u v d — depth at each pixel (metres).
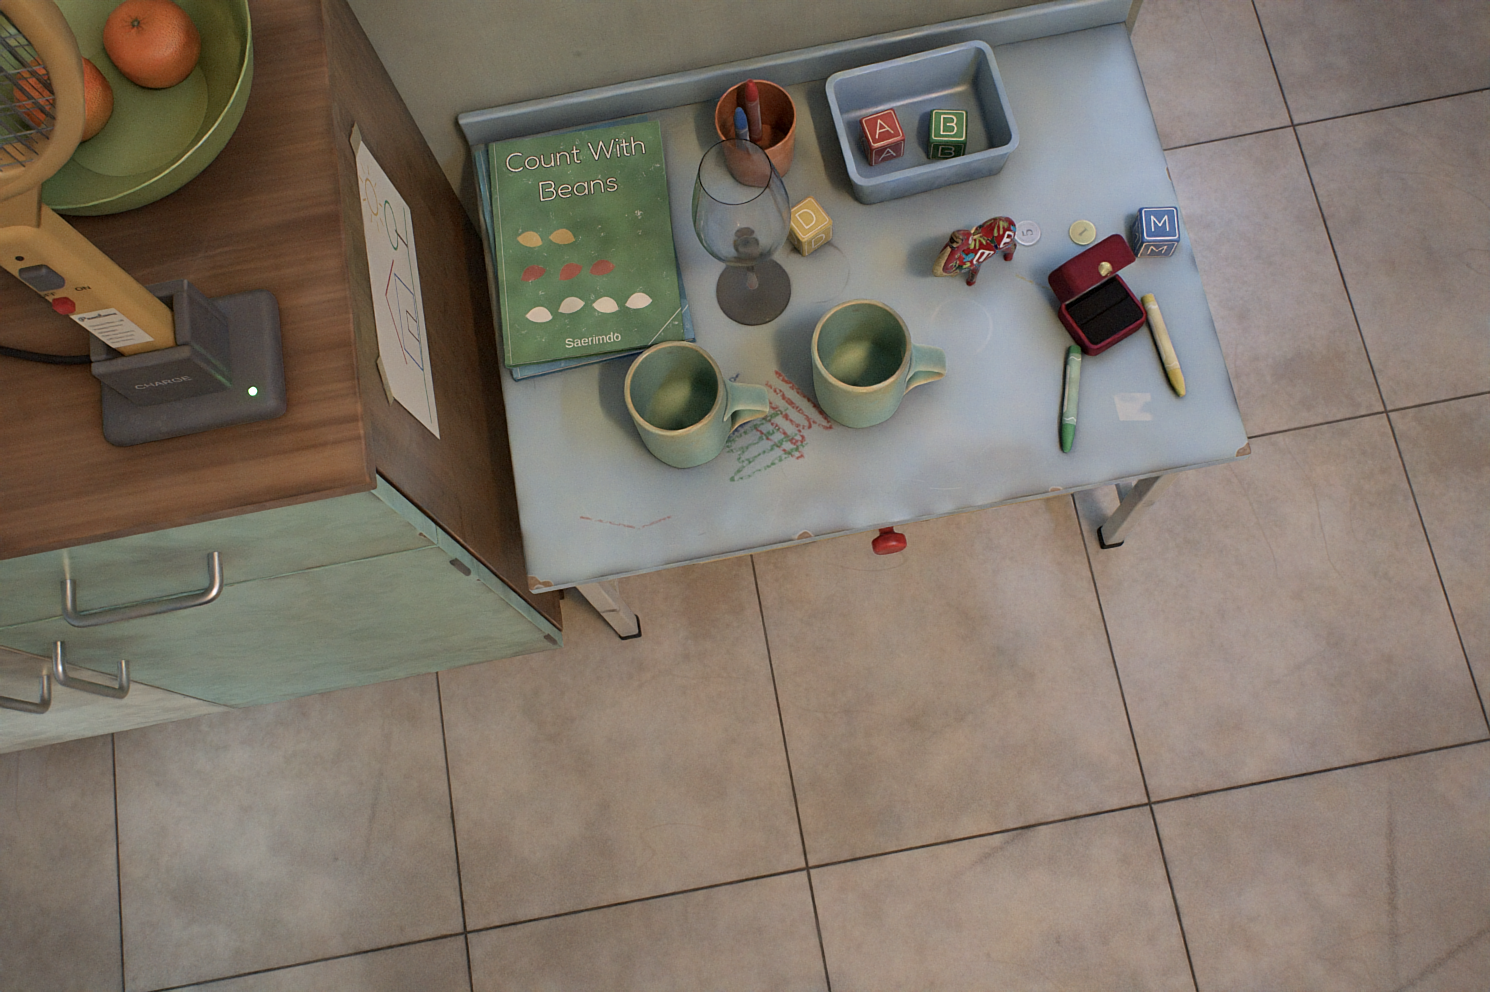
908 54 1.313
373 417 0.963
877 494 1.212
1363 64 1.813
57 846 1.623
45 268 0.732
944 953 1.537
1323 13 1.837
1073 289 1.180
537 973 1.555
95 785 1.641
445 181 1.388
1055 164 1.291
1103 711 1.601
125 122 0.980
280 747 1.641
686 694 1.633
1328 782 1.566
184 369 0.858
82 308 0.785
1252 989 1.510
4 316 0.951
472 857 1.594
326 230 0.956
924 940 1.542
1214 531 1.652
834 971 1.539
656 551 1.209
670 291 1.255
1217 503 1.662
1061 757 1.589
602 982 1.548
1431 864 1.535
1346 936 1.520
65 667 1.158
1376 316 1.716
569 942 1.562
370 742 1.637
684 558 1.206
